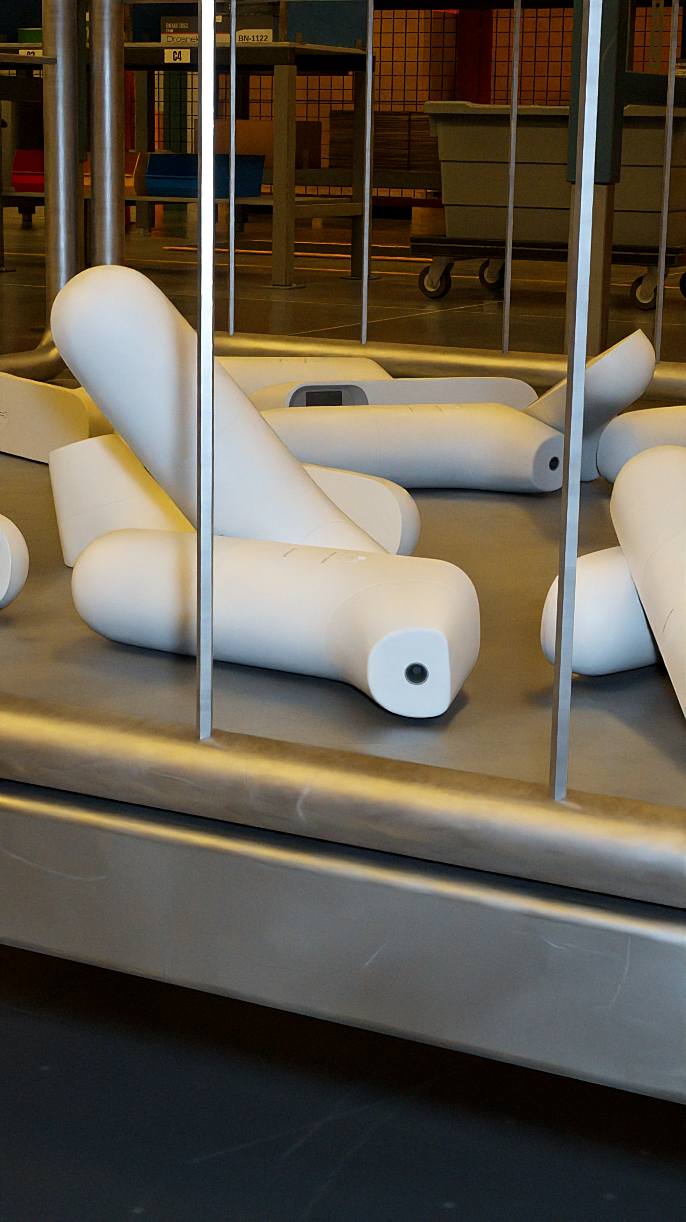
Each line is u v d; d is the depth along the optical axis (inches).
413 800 17.44
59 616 26.60
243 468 24.14
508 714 22.46
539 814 16.94
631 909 16.82
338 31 193.05
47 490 35.91
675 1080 16.72
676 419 36.65
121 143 50.32
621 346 32.72
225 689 23.25
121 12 49.63
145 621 24.20
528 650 25.29
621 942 16.70
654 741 21.55
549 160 172.63
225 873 18.38
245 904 18.34
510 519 34.00
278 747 18.26
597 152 100.79
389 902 17.64
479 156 175.41
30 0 204.12
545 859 16.90
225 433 24.02
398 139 267.18
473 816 17.18
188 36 191.78
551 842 16.85
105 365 23.61
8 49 197.65
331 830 17.87
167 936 18.81
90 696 22.86
